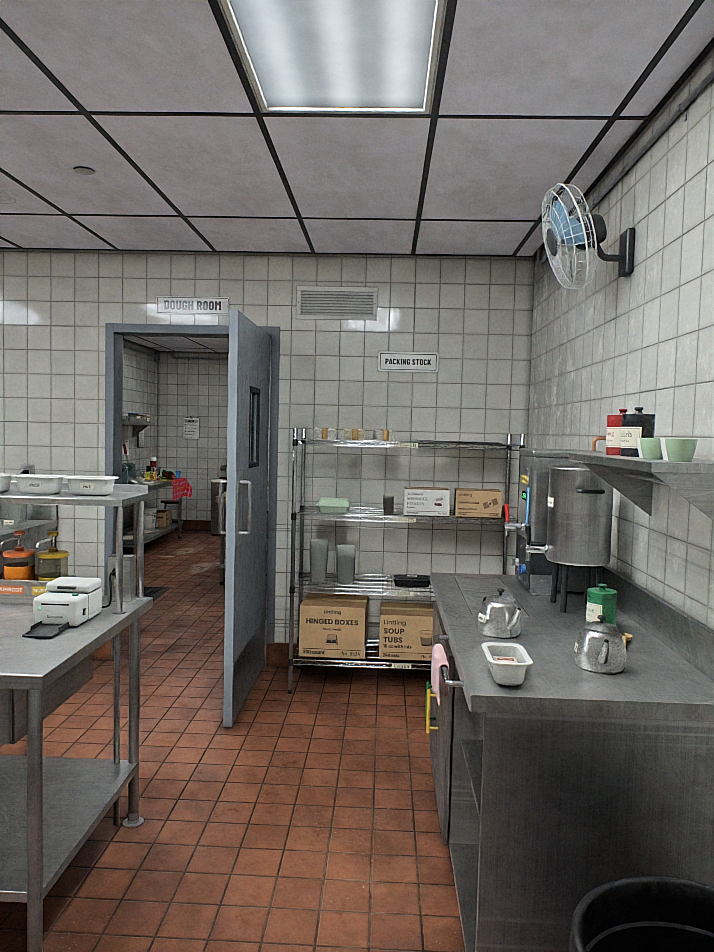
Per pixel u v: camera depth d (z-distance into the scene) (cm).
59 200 354.8
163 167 305.9
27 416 460.8
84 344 456.6
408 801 298.3
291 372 452.5
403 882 244.5
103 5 189.0
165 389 1054.9
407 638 419.0
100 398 458.2
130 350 938.6
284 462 456.0
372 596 458.7
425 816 287.0
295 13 192.1
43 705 208.8
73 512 463.2
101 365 457.0
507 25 193.4
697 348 206.1
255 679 431.6
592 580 281.0
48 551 264.2
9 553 260.6
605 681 182.8
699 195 207.6
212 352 1049.1
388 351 449.0
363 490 455.0
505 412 448.8
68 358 457.6
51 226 401.9
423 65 217.6
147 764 325.1
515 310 444.9
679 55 206.4
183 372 1052.4
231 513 358.8
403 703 406.1
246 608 396.3
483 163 292.7
